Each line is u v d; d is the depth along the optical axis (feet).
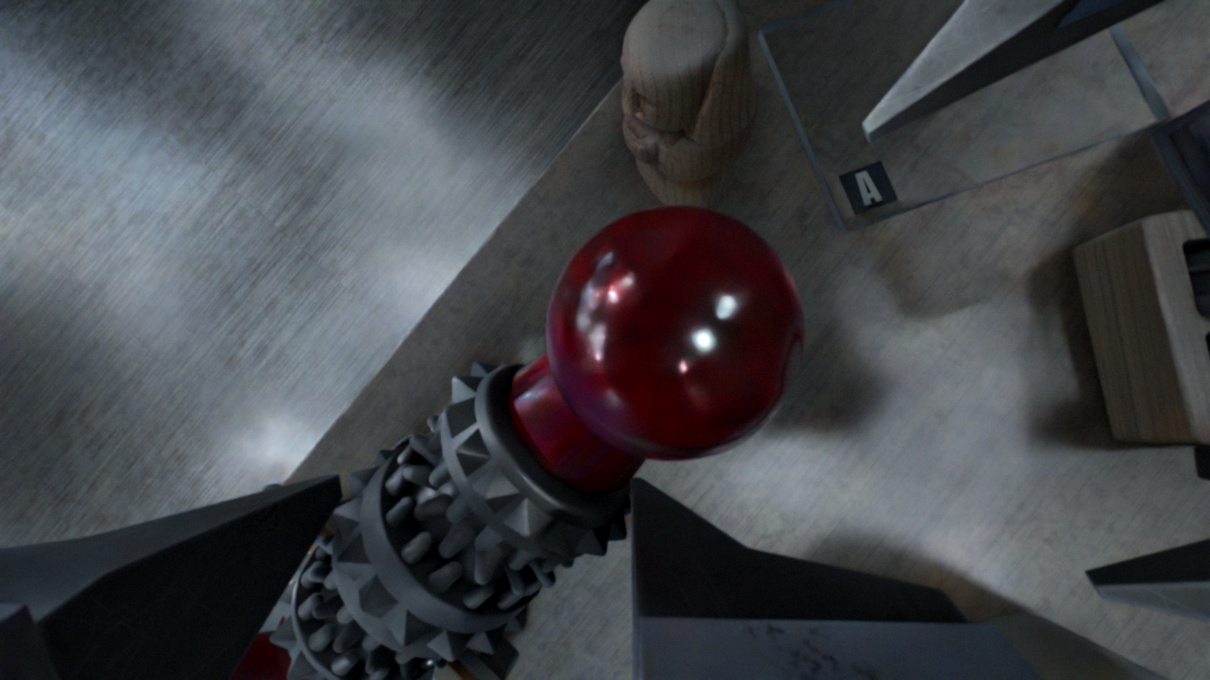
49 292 4.468
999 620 0.749
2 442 4.352
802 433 0.820
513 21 4.267
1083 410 0.779
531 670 0.825
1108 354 0.757
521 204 0.917
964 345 0.808
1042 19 0.259
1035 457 0.779
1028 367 0.794
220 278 4.299
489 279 0.907
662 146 0.705
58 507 4.225
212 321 4.262
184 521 0.282
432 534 0.325
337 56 4.416
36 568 0.221
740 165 0.880
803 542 0.801
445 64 4.292
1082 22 0.280
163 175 4.474
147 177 4.490
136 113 4.578
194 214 4.396
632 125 0.706
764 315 0.198
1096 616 0.746
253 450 4.092
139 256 4.409
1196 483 0.751
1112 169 0.813
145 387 4.261
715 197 0.854
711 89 0.595
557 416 0.284
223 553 0.279
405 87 4.309
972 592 0.768
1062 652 0.639
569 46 4.185
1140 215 0.801
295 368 4.132
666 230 0.206
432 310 0.913
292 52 4.470
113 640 0.219
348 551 0.320
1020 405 0.789
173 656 0.248
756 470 0.821
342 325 4.129
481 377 0.330
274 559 0.320
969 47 0.276
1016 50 0.282
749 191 0.874
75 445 4.272
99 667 0.213
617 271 0.202
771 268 0.209
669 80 0.570
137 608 0.230
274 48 4.495
